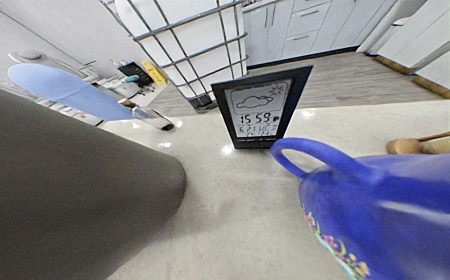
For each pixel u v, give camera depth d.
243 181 0.133
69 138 0.063
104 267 0.063
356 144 0.130
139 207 0.080
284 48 1.627
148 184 0.093
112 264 0.068
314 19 1.305
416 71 1.037
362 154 0.122
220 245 0.101
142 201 0.083
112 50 2.366
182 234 0.113
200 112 1.445
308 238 0.091
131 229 0.074
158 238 0.116
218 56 0.969
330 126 0.153
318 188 0.059
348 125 0.147
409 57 1.013
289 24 1.370
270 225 0.102
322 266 0.081
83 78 2.496
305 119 0.171
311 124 0.162
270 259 0.089
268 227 0.102
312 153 0.051
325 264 0.081
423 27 0.931
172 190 0.119
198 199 0.132
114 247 0.065
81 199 0.054
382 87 1.046
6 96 0.057
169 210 0.112
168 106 1.864
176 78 0.985
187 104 1.750
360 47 1.491
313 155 0.052
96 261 0.058
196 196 0.135
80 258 0.051
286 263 0.086
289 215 0.103
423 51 0.929
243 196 0.123
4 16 1.925
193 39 0.795
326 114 0.167
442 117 0.127
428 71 0.888
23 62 1.903
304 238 0.092
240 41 0.947
